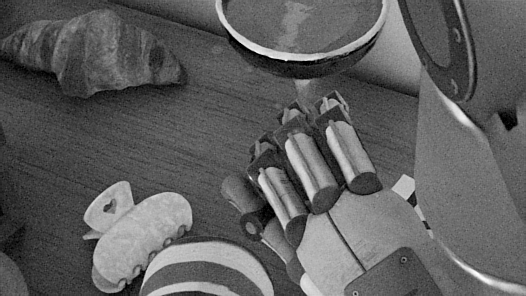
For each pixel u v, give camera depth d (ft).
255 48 2.528
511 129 0.746
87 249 2.890
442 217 1.005
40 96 3.232
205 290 2.429
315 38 2.590
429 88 0.910
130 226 2.812
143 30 3.210
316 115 3.158
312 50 2.566
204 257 2.508
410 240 1.660
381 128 3.121
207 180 3.022
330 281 1.687
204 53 3.322
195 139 3.114
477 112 0.793
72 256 2.877
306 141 1.772
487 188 0.902
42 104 3.212
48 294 2.806
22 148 3.110
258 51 2.527
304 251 1.708
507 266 0.976
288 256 1.779
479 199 0.922
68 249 2.891
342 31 2.603
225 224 2.929
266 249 2.876
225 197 1.825
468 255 1.005
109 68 3.140
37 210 2.973
